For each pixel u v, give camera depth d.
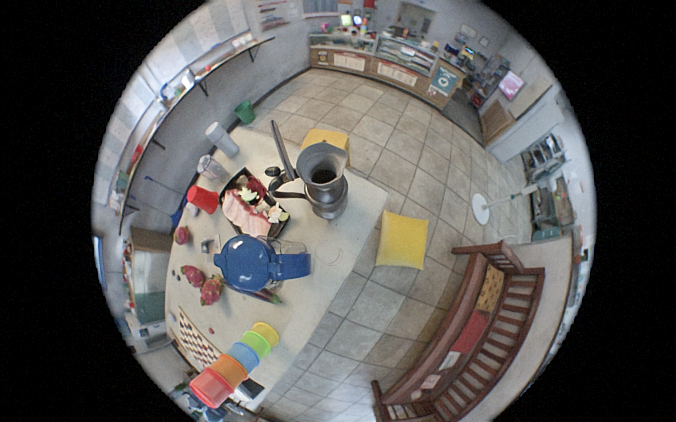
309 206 0.440
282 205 0.437
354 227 0.431
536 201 1.210
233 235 0.407
